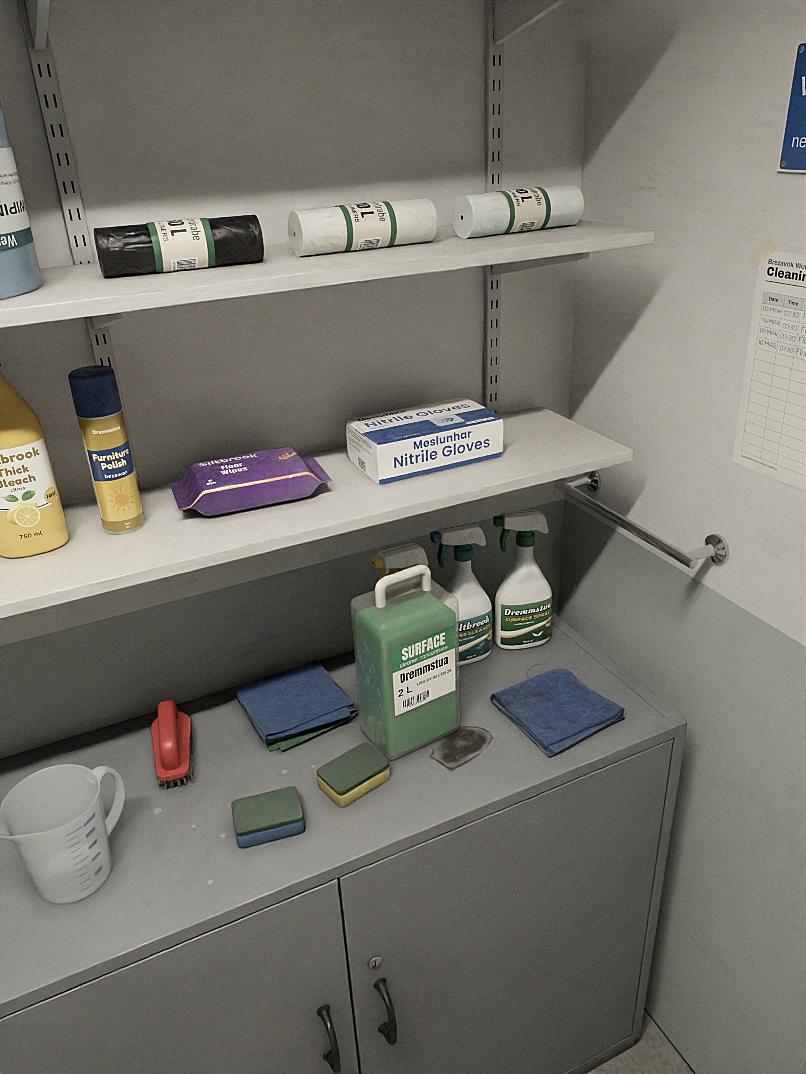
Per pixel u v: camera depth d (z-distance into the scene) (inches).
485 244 42.77
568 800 50.31
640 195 49.33
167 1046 43.49
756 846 53.57
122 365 45.83
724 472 48.43
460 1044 56.09
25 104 39.14
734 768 53.73
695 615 53.67
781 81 39.25
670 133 46.13
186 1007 42.93
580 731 51.49
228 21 41.42
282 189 45.80
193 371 47.69
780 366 43.06
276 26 42.45
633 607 59.52
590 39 50.06
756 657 49.60
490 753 50.68
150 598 52.25
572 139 52.30
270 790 48.65
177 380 47.49
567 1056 63.55
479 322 54.67
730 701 52.58
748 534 47.87
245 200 45.18
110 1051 41.79
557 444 52.11
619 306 53.33
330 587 57.96
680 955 64.57
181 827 46.38
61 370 44.55
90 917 41.38
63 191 40.77
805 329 41.18
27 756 52.10
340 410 52.80
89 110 40.36
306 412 51.82
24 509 40.25
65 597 38.56
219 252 38.93
